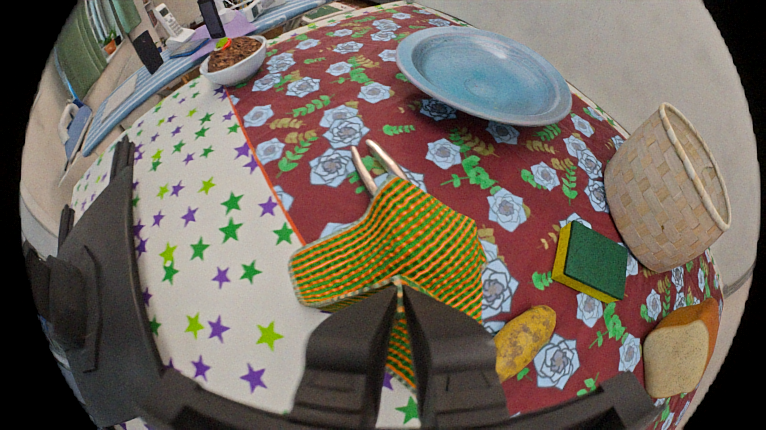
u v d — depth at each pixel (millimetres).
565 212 282
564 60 428
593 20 310
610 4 252
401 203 226
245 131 348
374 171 308
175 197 289
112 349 131
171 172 312
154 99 1502
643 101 313
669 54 201
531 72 370
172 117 385
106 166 328
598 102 411
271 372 192
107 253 191
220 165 316
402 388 191
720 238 196
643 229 215
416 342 100
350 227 267
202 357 189
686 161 141
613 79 349
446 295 223
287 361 199
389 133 341
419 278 218
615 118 394
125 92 424
